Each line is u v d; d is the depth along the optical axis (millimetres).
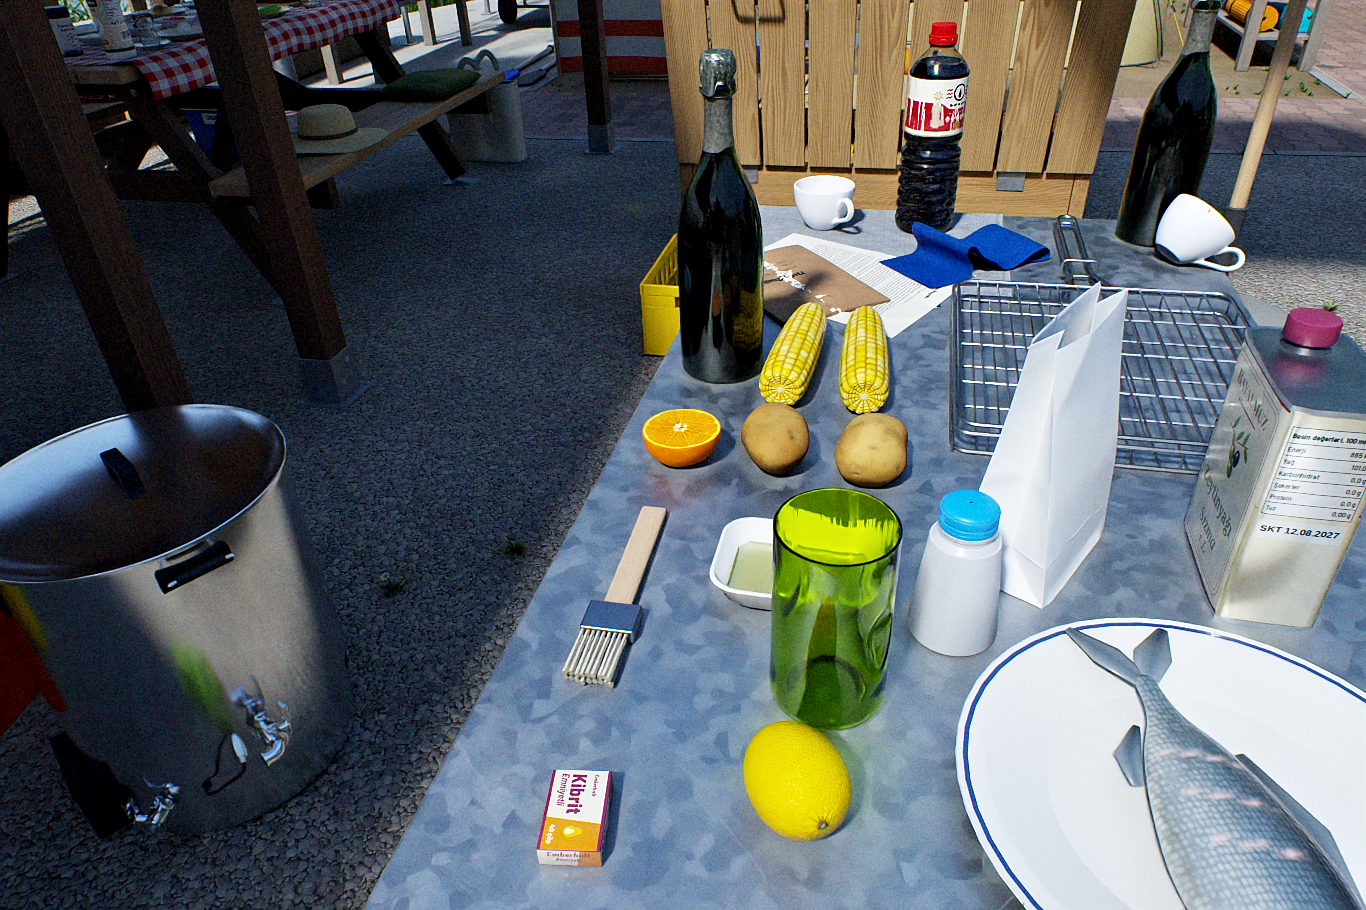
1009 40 2595
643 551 736
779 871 512
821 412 919
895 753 575
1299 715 571
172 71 2759
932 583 625
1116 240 1264
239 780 1361
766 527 733
